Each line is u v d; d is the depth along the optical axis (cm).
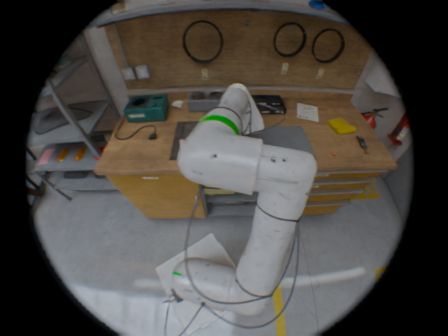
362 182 102.6
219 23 88.5
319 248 143.9
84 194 180.1
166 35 92.6
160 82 116.9
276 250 37.1
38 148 167.2
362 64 102.4
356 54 97.3
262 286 39.8
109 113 137.8
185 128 106.8
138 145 99.0
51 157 132.8
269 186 32.7
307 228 155.4
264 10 83.5
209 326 112.0
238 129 43.5
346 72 108.9
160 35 92.3
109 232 155.0
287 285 127.7
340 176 101.3
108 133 148.4
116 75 111.9
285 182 31.4
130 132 106.2
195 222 161.4
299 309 116.4
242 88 64.5
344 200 130.6
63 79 77.1
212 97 111.3
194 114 115.8
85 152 134.9
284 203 32.7
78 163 127.8
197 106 113.4
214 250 74.3
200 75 113.9
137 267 137.1
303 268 134.8
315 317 111.3
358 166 87.6
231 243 149.4
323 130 104.8
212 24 85.0
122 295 123.2
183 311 60.1
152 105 105.5
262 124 73.0
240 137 34.6
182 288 45.8
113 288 125.9
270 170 31.5
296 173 30.8
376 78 101.0
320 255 140.2
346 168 88.9
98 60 101.8
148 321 112.7
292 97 127.0
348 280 125.5
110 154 95.2
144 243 149.6
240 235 153.5
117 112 134.4
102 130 152.6
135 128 108.4
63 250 141.7
